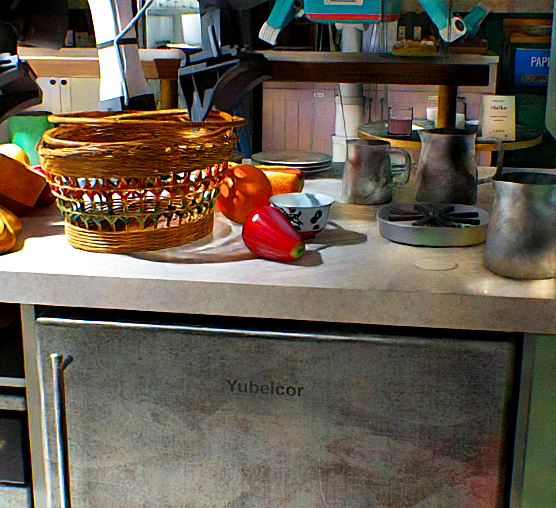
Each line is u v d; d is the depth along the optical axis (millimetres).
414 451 1085
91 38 5286
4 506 1245
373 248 1212
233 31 1302
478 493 1087
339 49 5284
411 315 1046
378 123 3467
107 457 1150
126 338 1105
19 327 1303
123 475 1153
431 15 4433
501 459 1073
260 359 1085
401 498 1103
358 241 1246
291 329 1081
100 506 1170
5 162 1326
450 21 4412
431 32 5211
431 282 1072
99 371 1121
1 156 1331
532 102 4862
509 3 5238
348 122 4618
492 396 1054
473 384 1054
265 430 1108
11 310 1367
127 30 1467
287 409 1096
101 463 1153
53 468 1166
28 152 1722
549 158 4917
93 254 1177
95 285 1096
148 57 1614
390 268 1126
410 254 1186
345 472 1106
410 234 1216
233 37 1301
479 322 1036
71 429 1148
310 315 1064
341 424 1091
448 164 1428
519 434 1094
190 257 1167
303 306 1063
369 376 1070
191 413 1117
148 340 1101
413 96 4965
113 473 1155
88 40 5310
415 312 1045
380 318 1053
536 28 4851
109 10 1480
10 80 1236
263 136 5143
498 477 1079
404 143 3083
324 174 1697
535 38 4766
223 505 1142
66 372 1129
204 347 1092
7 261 1145
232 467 1127
